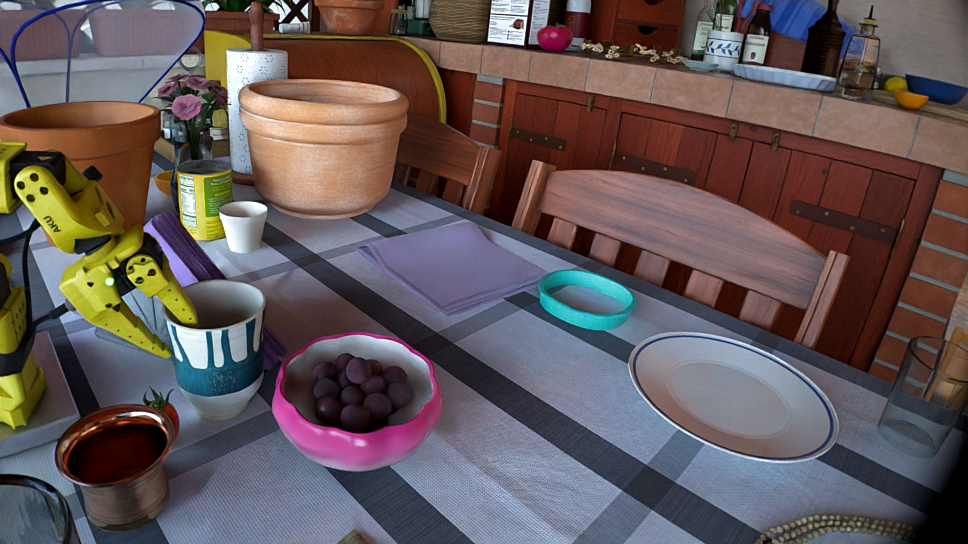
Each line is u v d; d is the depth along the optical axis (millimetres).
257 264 706
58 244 334
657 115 1448
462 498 378
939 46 1447
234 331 396
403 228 855
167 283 373
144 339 392
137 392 458
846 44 1436
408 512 364
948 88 1282
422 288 664
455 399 480
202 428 426
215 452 403
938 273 993
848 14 1643
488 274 712
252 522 347
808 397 476
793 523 347
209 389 409
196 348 394
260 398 465
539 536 349
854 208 1125
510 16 1795
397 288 668
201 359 399
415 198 996
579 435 444
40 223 326
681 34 2095
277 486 377
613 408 478
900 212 1053
